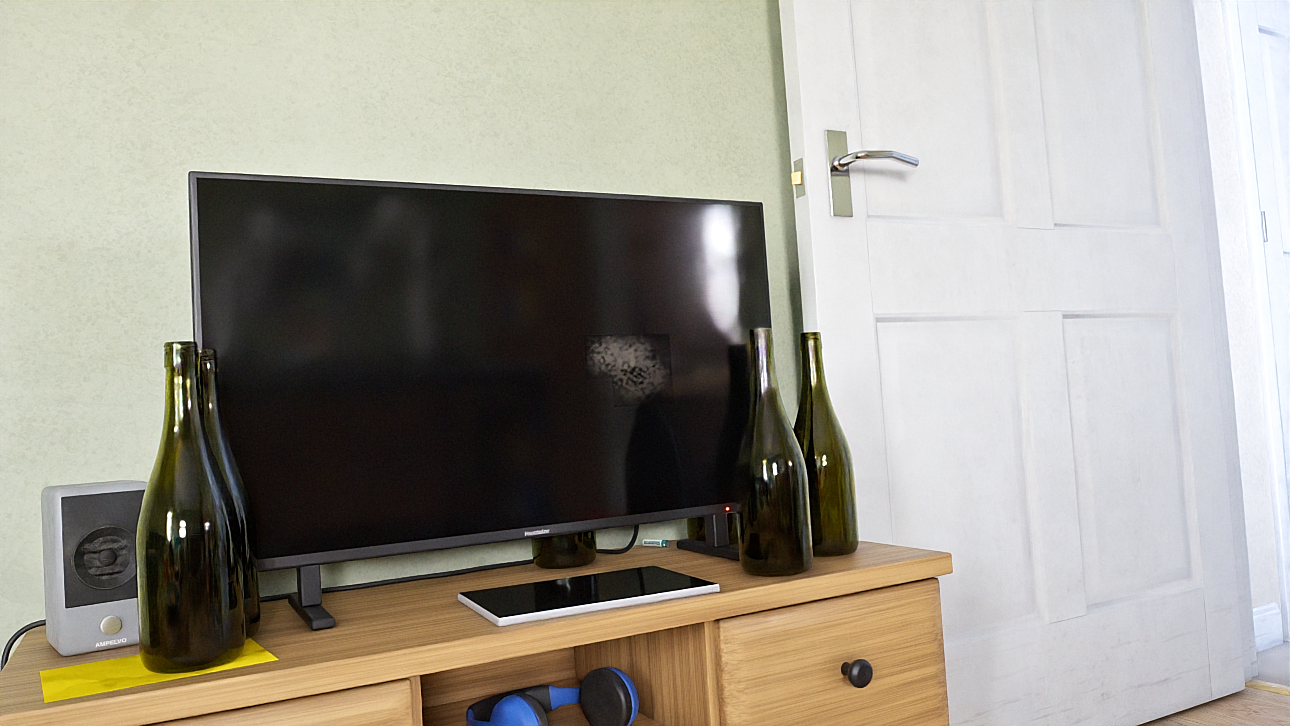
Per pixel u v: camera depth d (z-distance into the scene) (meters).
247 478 0.982
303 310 1.021
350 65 1.279
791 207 1.615
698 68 1.547
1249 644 1.962
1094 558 1.708
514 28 1.398
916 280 1.563
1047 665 1.629
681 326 1.244
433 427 1.079
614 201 1.211
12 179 1.083
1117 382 1.768
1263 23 2.385
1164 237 1.858
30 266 1.085
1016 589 1.614
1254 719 1.722
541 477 1.136
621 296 1.205
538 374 1.144
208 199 0.985
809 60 1.501
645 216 1.231
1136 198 1.834
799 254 1.506
